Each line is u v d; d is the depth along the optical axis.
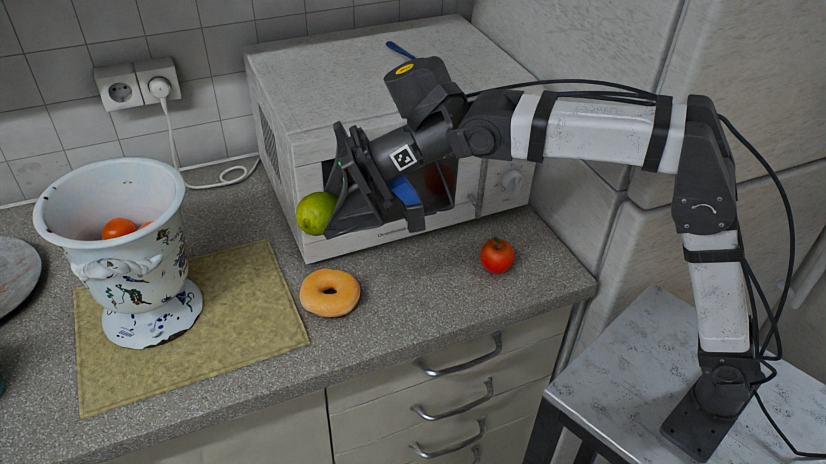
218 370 0.932
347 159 0.715
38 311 1.015
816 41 0.866
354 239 1.098
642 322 0.999
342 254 1.110
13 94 1.088
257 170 1.320
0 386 0.888
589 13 0.963
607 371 0.926
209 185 1.264
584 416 0.867
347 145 0.738
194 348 0.961
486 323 1.032
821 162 1.103
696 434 0.839
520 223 1.211
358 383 1.063
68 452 0.832
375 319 1.020
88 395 0.894
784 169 1.080
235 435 1.015
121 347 0.959
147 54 1.138
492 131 0.699
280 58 1.125
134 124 1.211
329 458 1.183
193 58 1.177
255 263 1.105
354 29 1.226
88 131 1.183
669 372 0.927
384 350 0.973
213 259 1.110
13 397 0.893
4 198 1.199
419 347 0.997
